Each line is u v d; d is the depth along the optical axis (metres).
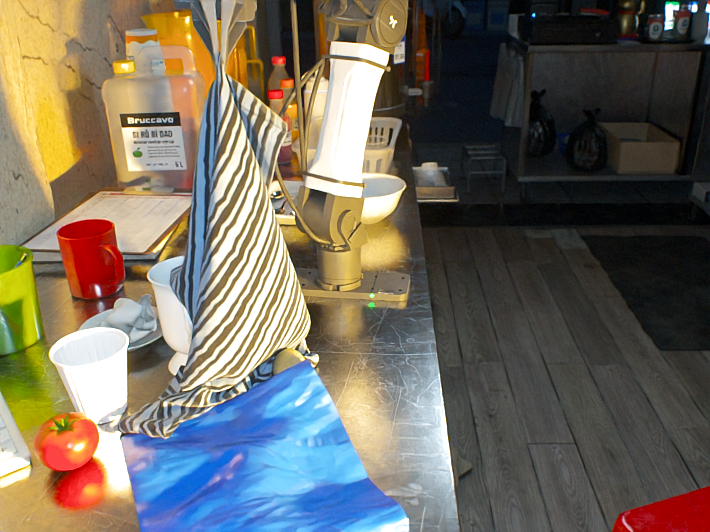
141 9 2.040
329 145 0.899
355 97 0.883
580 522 1.624
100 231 1.012
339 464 0.647
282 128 0.657
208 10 0.617
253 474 0.614
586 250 3.085
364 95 0.895
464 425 1.969
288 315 0.742
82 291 0.972
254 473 0.615
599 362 2.251
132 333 0.841
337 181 0.891
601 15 3.286
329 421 0.682
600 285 2.762
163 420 0.684
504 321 2.513
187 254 0.688
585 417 1.989
